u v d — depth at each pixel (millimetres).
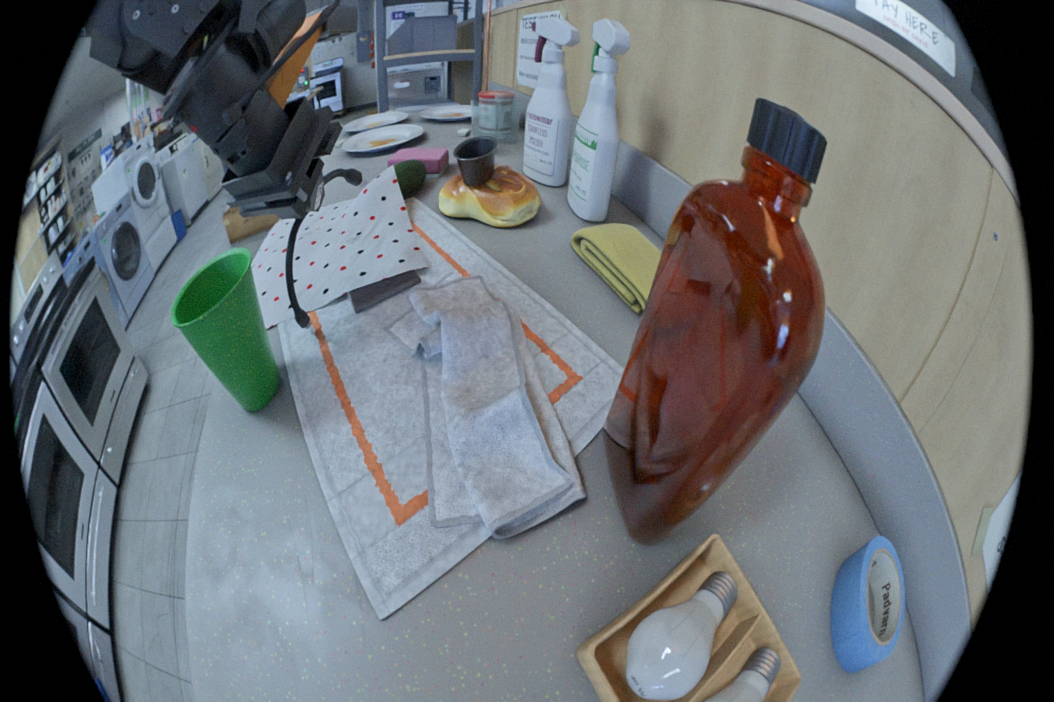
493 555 179
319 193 234
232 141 133
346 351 271
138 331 1368
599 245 369
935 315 105
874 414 177
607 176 428
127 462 744
